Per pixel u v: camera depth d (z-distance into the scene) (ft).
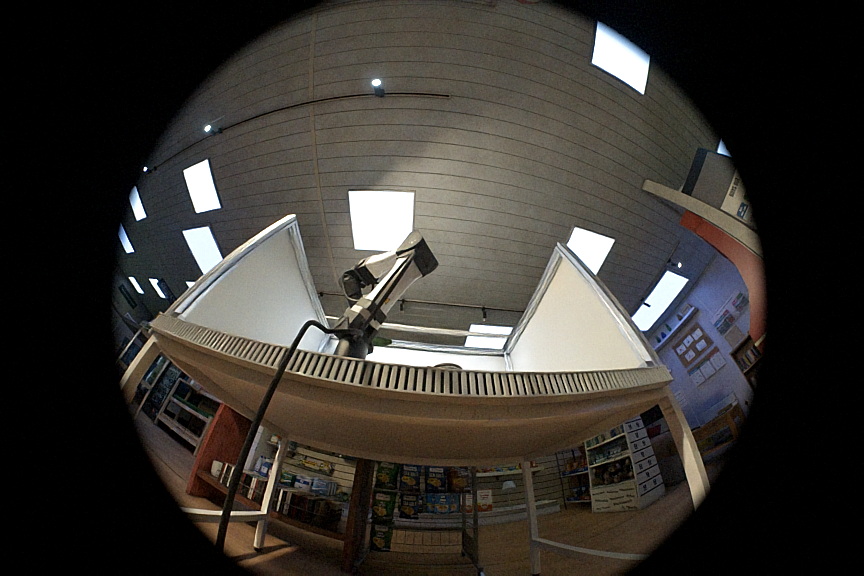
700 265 5.504
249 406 1.801
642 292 6.966
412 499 3.142
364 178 4.771
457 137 4.066
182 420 5.529
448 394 0.843
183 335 0.767
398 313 8.255
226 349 0.796
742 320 3.425
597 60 2.048
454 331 4.456
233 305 1.829
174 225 4.760
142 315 8.610
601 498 3.812
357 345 1.173
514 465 7.943
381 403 0.899
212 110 2.456
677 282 6.322
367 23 1.939
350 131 3.881
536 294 3.548
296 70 2.502
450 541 3.558
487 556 2.448
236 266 1.716
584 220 5.245
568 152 3.994
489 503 5.953
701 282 5.832
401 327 4.405
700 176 2.160
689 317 6.437
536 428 1.500
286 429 2.479
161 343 0.761
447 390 0.861
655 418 7.404
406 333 9.093
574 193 4.736
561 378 0.961
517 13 1.671
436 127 3.909
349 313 1.379
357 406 0.867
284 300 2.904
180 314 0.979
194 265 6.378
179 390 5.785
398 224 5.610
